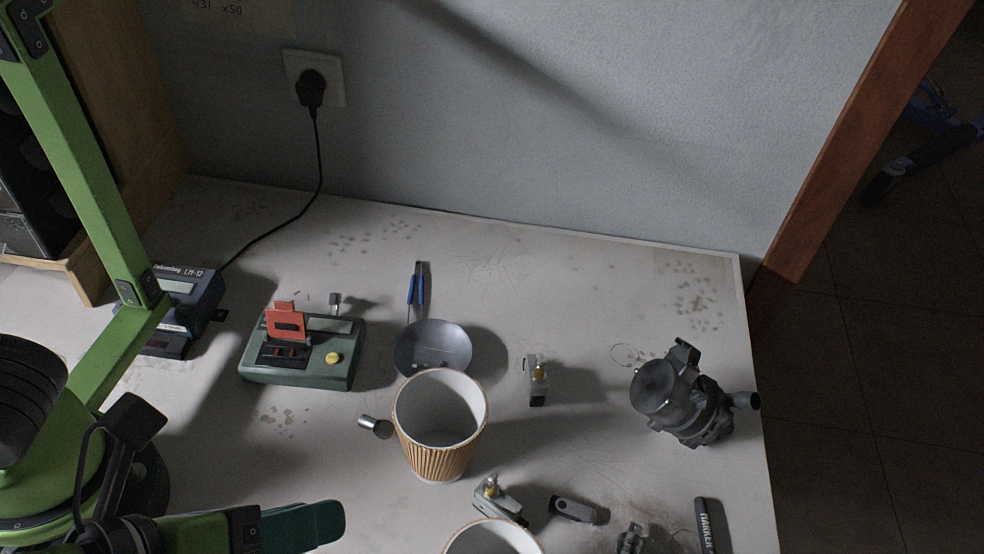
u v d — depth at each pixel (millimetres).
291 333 887
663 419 819
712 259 1095
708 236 1116
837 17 844
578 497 823
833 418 1808
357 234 1081
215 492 800
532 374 873
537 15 889
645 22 877
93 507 689
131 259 790
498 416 886
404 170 1103
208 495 798
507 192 1106
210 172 1166
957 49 3055
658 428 843
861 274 2152
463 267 1050
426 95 997
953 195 2425
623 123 986
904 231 2291
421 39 935
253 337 901
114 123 942
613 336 982
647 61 914
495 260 1064
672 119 971
